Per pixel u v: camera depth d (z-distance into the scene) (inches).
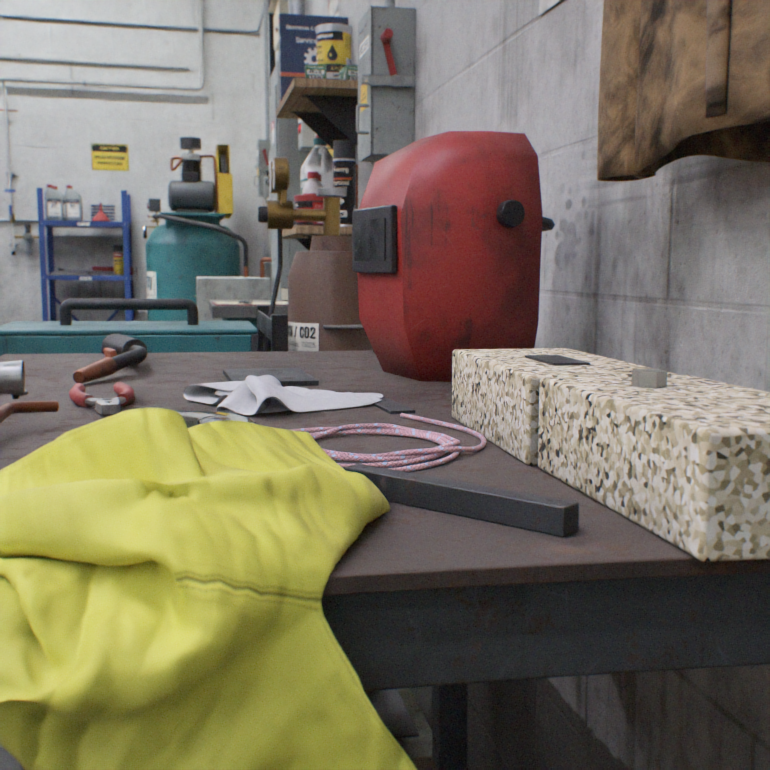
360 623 19.84
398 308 47.94
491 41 69.43
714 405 22.40
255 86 283.67
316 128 125.07
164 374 51.22
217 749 17.96
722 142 39.06
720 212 40.02
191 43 279.18
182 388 45.57
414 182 46.98
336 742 18.54
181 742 17.80
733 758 40.04
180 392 44.16
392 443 31.87
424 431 33.16
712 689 41.43
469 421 34.52
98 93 276.17
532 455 28.33
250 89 283.51
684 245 42.88
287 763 18.50
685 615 21.17
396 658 20.07
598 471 23.93
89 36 274.14
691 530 19.65
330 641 18.31
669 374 28.81
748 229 38.08
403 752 18.57
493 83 69.08
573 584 20.61
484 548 20.17
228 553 17.44
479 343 48.10
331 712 18.42
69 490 17.97
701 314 41.55
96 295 282.11
